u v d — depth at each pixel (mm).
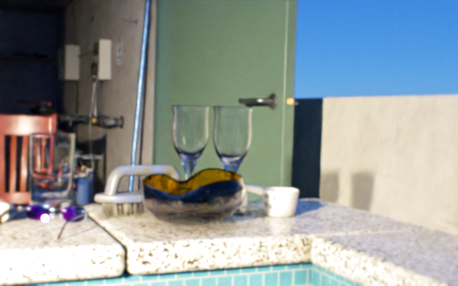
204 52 2438
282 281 964
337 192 2303
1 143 3261
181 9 2620
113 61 4724
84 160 5758
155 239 880
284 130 1973
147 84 3881
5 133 3277
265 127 2058
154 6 3755
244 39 2175
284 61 1963
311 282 985
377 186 2085
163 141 2782
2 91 7110
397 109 1993
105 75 4758
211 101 2387
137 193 1085
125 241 878
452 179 1771
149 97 3839
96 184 5262
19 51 7155
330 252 891
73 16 6306
